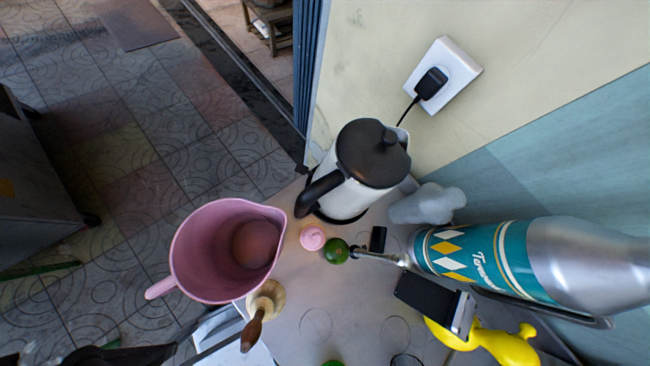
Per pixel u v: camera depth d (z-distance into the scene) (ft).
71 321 2.471
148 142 3.537
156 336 2.620
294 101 3.565
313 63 2.468
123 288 2.721
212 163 3.670
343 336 1.092
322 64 1.484
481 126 0.881
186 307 2.814
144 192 3.229
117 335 2.529
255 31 4.949
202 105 4.058
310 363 1.013
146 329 2.621
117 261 2.816
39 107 3.315
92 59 3.873
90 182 3.094
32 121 3.210
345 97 1.523
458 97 0.882
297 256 1.194
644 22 0.439
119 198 3.112
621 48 0.484
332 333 1.086
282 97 4.596
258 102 4.395
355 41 1.125
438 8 0.734
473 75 0.720
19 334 2.315
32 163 2.368
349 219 1.308
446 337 0.975
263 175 3.812
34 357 2.277
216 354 1.120
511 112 0.759
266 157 3.960
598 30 0.495
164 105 3.868
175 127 3.756
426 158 1.265
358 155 0.684
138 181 3.267
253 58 4.848
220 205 0.668
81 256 2.736
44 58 3.651
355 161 0.676
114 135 3.442
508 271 0.698
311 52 2.332
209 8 5.168
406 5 0.811
